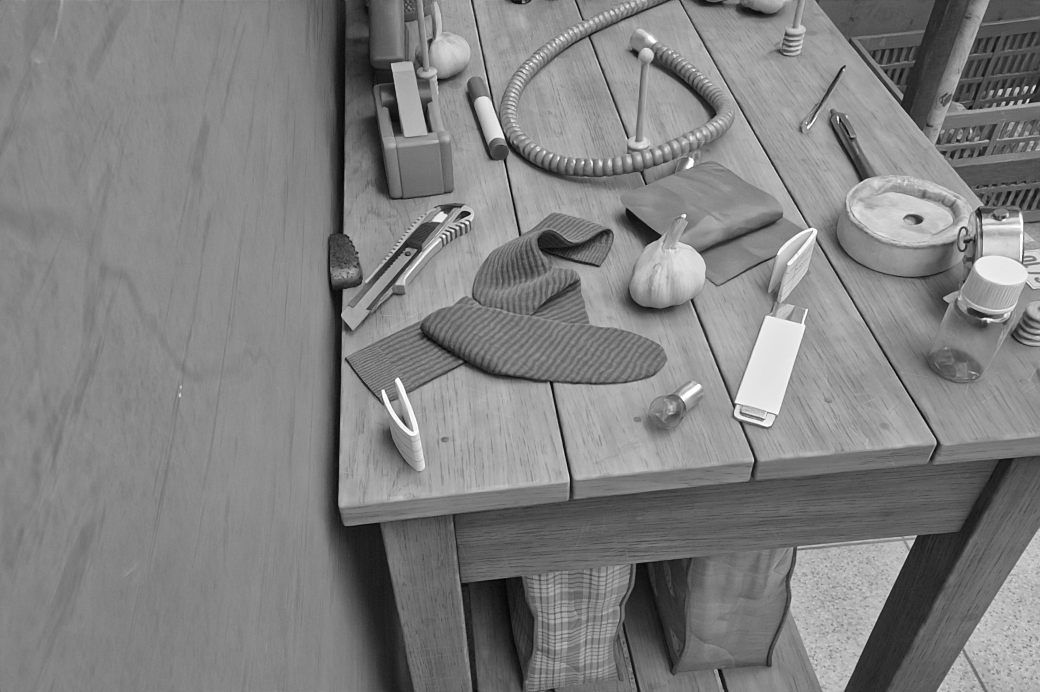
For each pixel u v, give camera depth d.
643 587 1.141
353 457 0.604
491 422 0.623
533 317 0.678
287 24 0.653
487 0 1.095
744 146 0.858
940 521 0.721
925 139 0.854
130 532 0.247
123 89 0.280
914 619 0.827
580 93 0.936
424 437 0.615
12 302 0.194
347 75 0.974
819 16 1.036
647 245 0.757
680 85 0.941
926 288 0.709
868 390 0.636
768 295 0.708
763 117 0.892
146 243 0.284
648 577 1.148
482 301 0.703
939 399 0.628
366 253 0.759
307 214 0.648
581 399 0.636
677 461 0.595
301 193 0.629
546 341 0.665
